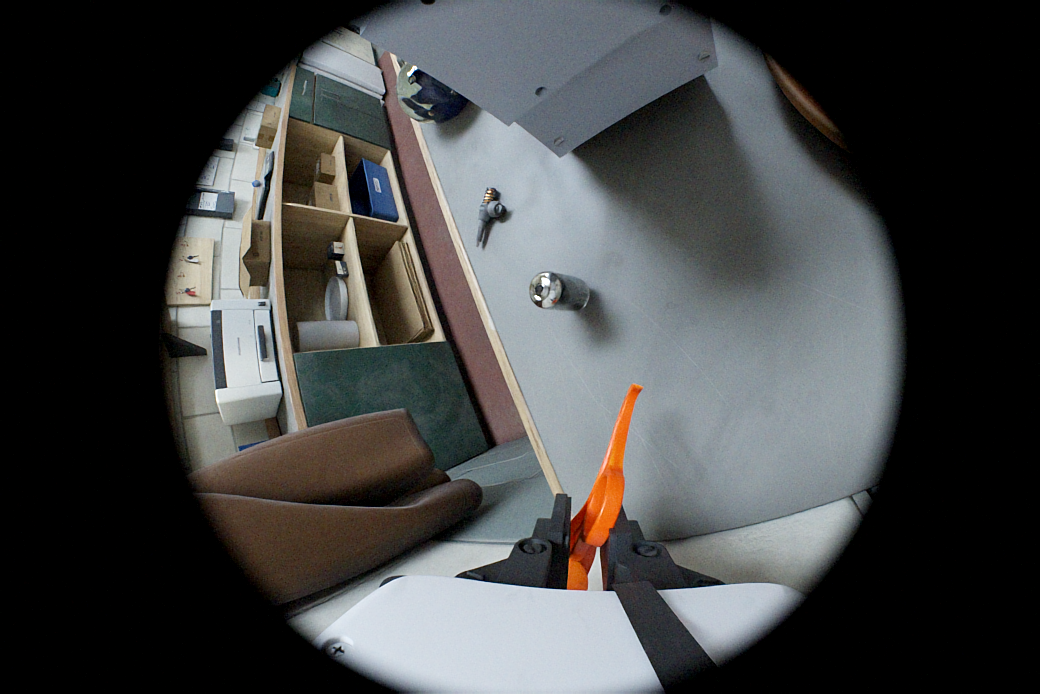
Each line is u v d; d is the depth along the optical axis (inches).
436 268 67.37
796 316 4.79
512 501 16.88
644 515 6.90
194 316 38.60
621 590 1.99
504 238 8.89
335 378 39.83
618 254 6.91
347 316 56.25
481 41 2.90
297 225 48.96
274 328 38.39
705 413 5.99
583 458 7.86
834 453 4.34
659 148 6.02
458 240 10.12
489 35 2.84
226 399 29.14
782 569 3.79
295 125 51.08
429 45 2.75
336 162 60.99
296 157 59.01
